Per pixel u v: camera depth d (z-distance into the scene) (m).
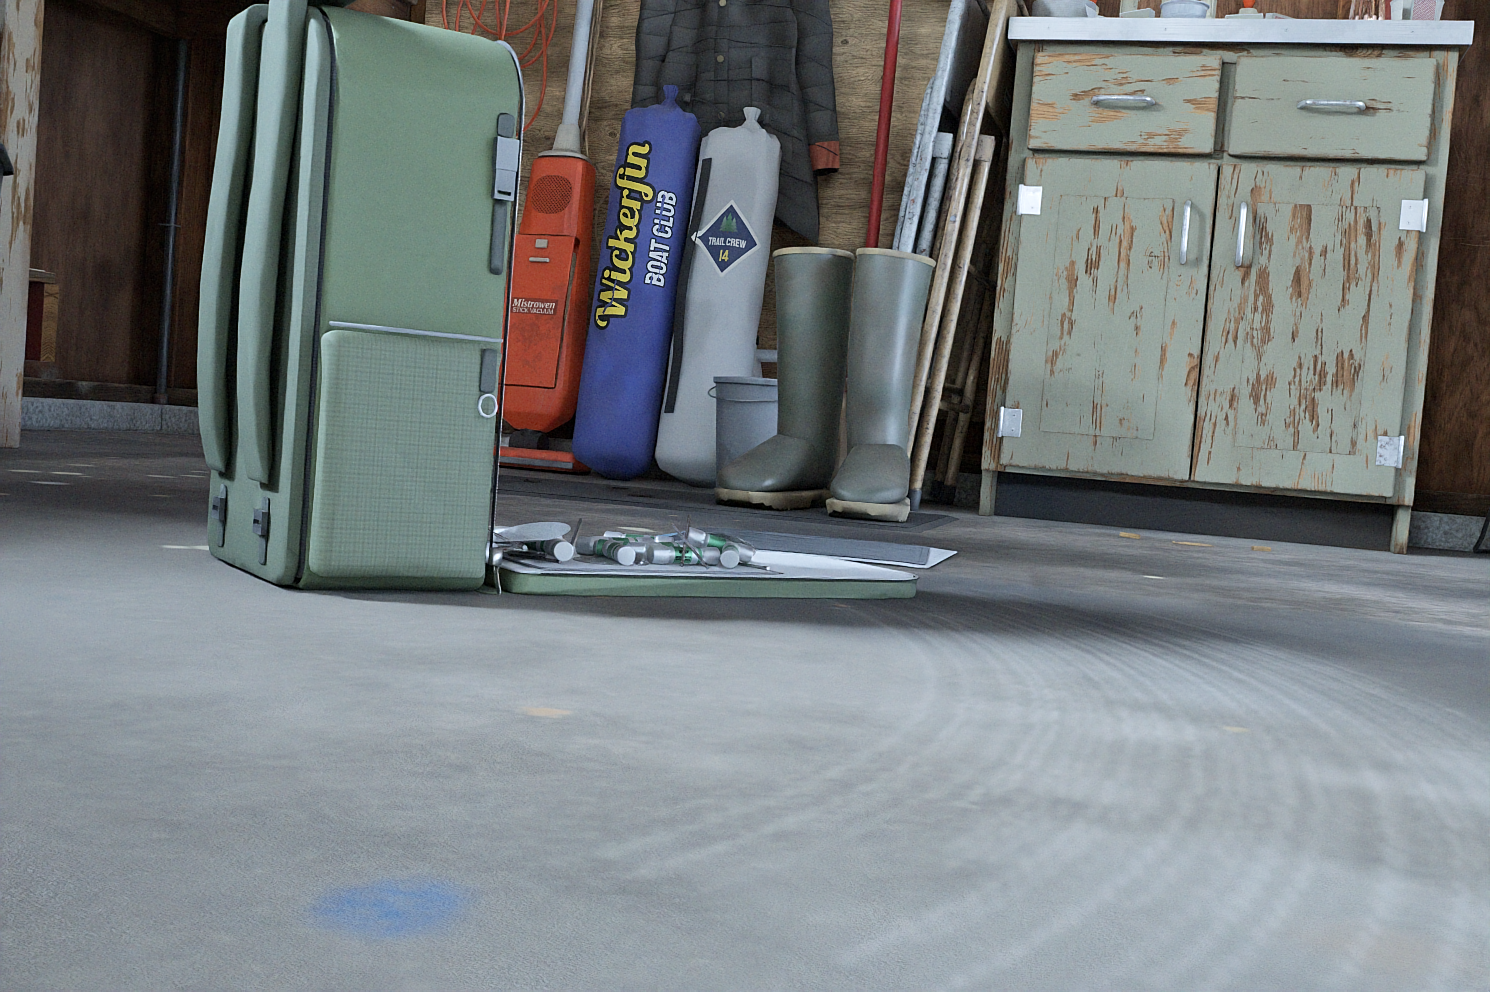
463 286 0.982
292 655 0.727
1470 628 1.325
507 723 0.611
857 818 0.505
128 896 0.373
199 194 3.559
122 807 0.450
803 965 0.363
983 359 3.024
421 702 0.640
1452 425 2.907
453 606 0.945
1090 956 0.386
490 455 0.985
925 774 0.579
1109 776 0.602
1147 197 2.522
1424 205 2.410
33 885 0.376
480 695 0.665
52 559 1.019
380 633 0.815
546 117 3.249
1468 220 2.889
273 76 0.949
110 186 3.464
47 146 3.269
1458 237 2.895
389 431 0.946
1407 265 2.422
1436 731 0.769
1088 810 0.542
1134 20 2.516
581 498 2.147
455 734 0.584
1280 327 2.473
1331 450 2.458
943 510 2.727
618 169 2.911
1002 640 0.990
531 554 1.096
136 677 0.644
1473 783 0.644
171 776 0.489
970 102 2.569
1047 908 0.423
